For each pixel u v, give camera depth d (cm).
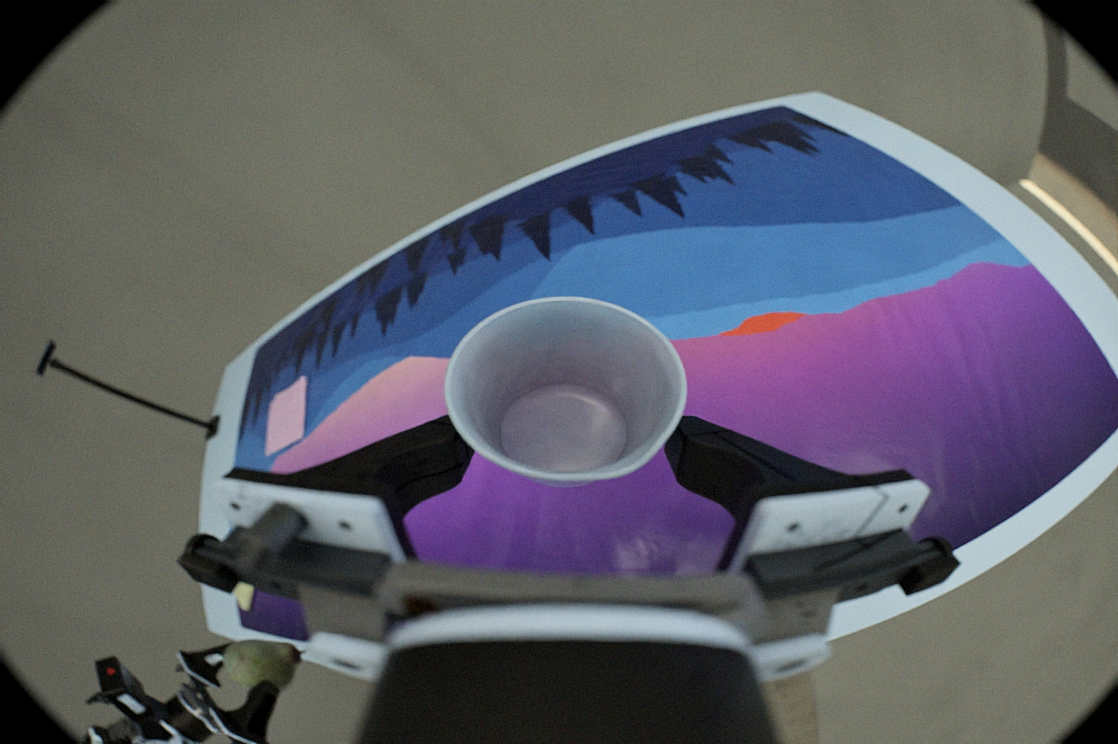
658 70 57.2
